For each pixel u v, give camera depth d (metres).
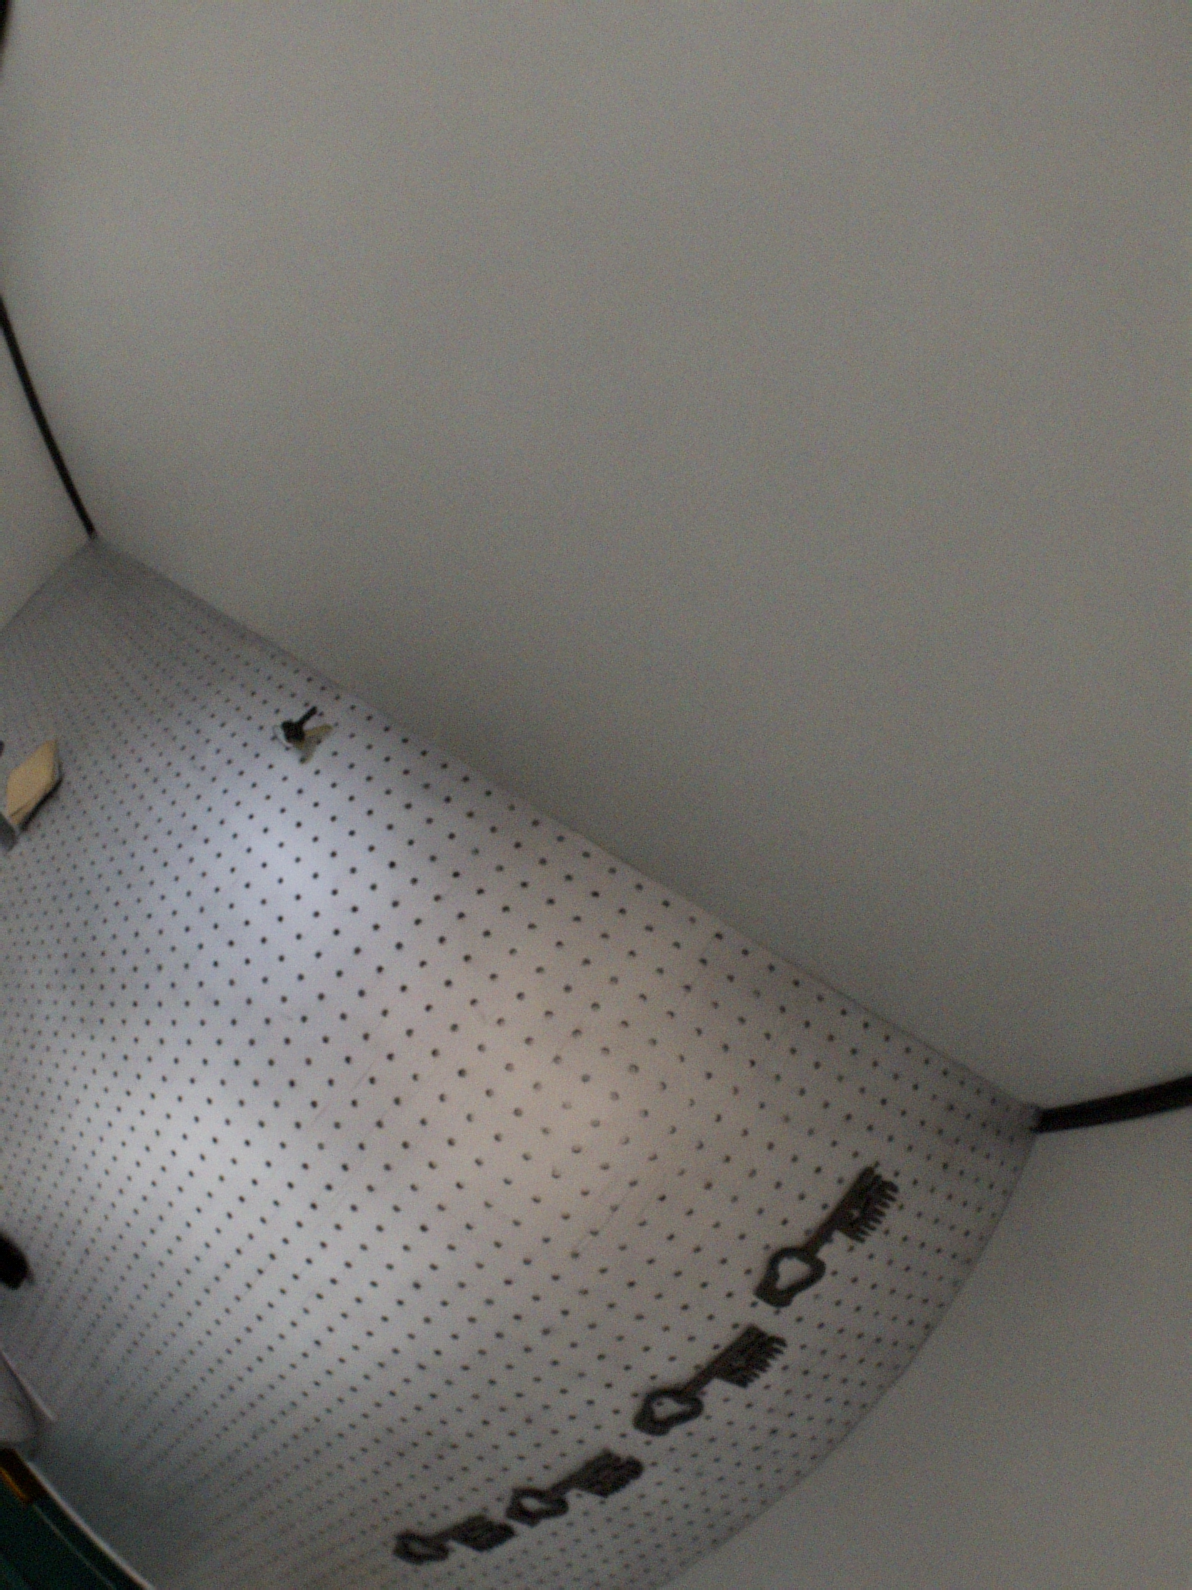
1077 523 0.095
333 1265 0.314
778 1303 0.292
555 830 0.493
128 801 0.504
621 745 0.351
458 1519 0.162
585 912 0.460
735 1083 0.395
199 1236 0.307
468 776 0.517
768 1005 0.423
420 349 0.182
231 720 0.551
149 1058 0.384
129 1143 0.338
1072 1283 0.156
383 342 0.185
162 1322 0.244
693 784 0.337
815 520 0.165
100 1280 0.248
